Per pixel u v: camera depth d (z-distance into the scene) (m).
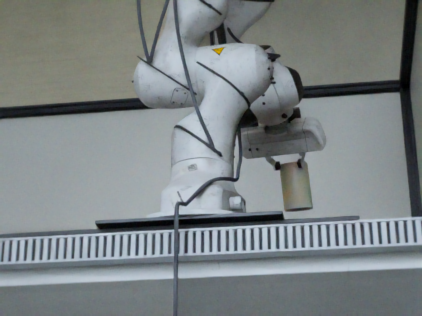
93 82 3.118
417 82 2.587
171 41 1.664
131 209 2.856
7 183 2.954
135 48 3.145
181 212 1.432
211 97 1.614
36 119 3.033
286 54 3.477
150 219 1.442
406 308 1.800
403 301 1.750
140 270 1.433
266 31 3.531
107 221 1.451
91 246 1.418
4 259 1.430
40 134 3.008
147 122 2.969
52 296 1.704
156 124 2.962
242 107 1.647
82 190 2.906
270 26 3.537
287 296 1.712
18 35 3.244
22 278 1.456
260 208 2.797
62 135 2.995
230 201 1.512
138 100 2.973
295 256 1.395
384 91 2.882
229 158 1.602
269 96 1.976
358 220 1.372
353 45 3.447
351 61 3.422
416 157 2.759
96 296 1.706
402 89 2.854
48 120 3.025
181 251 1.394
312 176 2.814
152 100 1.686
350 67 3.412
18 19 3.272
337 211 2.758
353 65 3.414
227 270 1.413
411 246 1.351
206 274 1.415
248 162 2.863
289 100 1.993
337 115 2.884
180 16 1.668
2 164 2.984
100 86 3.107
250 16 1.913
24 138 3.011
